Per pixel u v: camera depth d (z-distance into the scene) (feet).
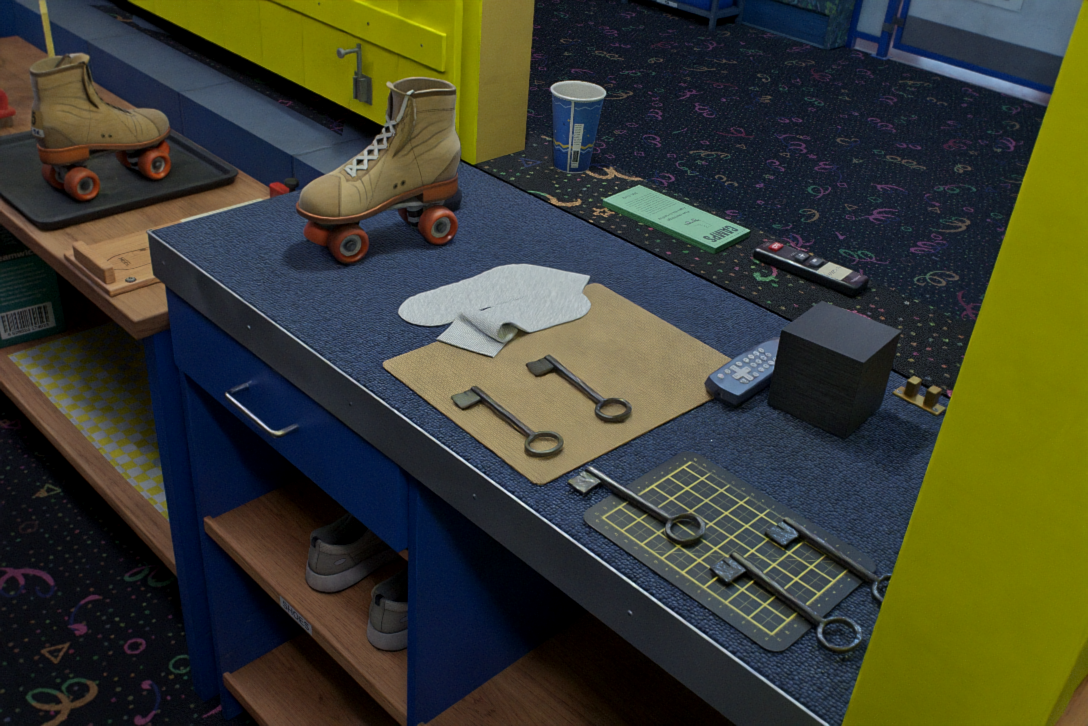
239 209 5.256
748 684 3.055
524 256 5.063
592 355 4.349
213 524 5.894
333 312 4.501
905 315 4.857
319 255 4.917
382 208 4.854
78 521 8.263
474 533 4.553
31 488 8.539
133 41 8.044
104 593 7.663
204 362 5.080
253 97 7.235
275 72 6.916
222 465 5.874
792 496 3.698
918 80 19.679
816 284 5.047
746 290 4.944
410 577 4.428
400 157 4.819
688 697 5.183
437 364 4.207
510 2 5.632
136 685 7.012
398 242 5.087
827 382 3.945
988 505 1.839
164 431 5.803
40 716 6.757
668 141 16.088
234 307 4.607
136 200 6.288
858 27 20.925
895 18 20.242
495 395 4.058
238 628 6.530
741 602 3.236
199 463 5.752
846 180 15.315
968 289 12.718
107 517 8.325
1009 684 1.930
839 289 4.975
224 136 6.968
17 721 6.713
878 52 20.734
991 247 13.767
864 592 3.326
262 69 7.729
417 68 5.877
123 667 7.126
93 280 5.572
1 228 8.402
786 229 13.757
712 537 3.474
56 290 8.466
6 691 6.896
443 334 4.379
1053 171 1.575
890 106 18.284
